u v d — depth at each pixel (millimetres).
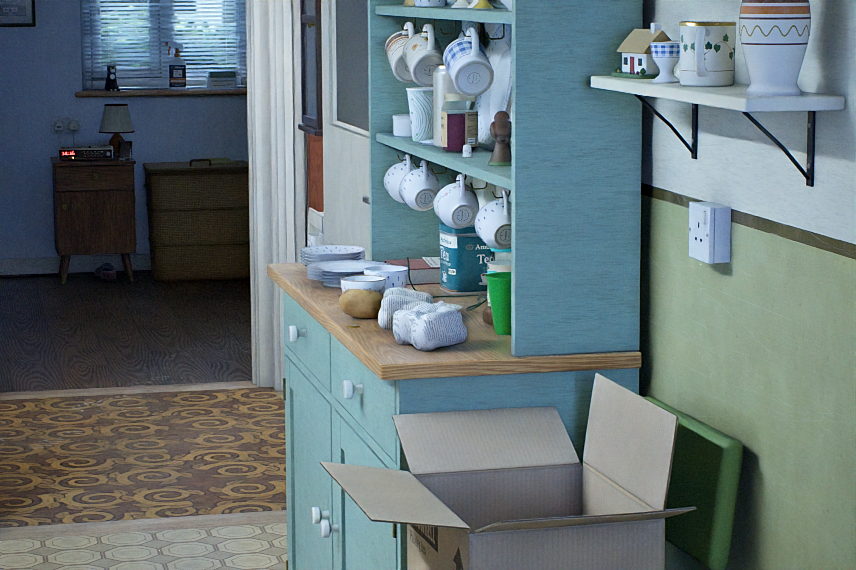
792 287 2855
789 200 2854
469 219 3933
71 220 10170
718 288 3135
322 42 5538
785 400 2895
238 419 7062
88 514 5809
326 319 3818
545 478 3306
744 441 3054
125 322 9090
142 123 10546
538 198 3373
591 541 2955
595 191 3393
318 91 5827
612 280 3423
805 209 2801
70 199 10154
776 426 2931
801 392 2838
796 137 2822
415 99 4238
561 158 3372
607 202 3401
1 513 5824
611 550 2965
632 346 3448
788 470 2894
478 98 4234
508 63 4108
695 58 2878
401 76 4312
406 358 3389
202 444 6682
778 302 2906
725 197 3092
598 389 3280
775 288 2915
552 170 3371
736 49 3026
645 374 3487
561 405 3434
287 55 7355
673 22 3286
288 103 7381
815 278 2777
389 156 4532
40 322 9101
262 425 6965
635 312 3440
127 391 7535
